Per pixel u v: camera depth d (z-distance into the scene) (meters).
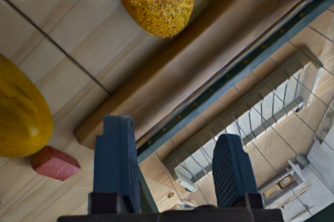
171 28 0.171
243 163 0.101
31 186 0.262
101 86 0.208
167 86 0.227
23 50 0.154
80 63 0.180
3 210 0.270
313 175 4.324
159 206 0.545
